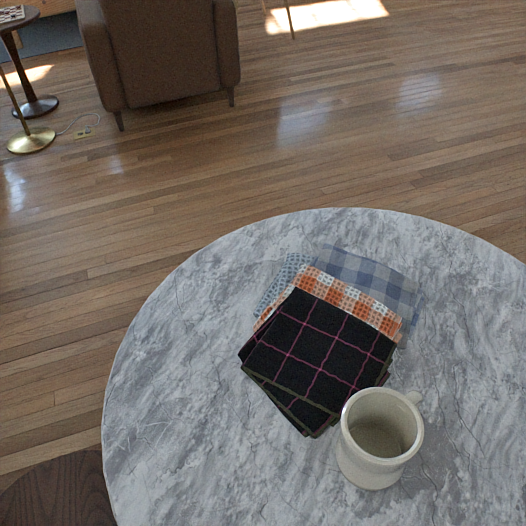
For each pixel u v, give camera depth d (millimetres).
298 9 3838
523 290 698
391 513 491
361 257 712
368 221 821
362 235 796
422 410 572
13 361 1524
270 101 2698
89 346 1556
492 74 2869
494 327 653
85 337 1582
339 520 489
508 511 484
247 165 2251
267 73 2968
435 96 2678
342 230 807
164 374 624
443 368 612
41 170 2308
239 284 731
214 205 2048
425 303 689
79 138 2502
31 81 3081
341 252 715
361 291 674
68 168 2307
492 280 714
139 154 2363
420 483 511
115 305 1676
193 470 533
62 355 1534
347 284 658
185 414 583
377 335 605
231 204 2049
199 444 555
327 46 3248
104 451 552
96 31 2085
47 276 1791
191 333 669
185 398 598
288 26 3557
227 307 700
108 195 2134
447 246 770
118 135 2507
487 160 2211
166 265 1806
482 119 2481
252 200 2062
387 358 600
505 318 663
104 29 2100
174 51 2277
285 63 3066
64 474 815
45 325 1625
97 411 1389
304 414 568
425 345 638
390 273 700
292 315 626
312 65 3028
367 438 541
